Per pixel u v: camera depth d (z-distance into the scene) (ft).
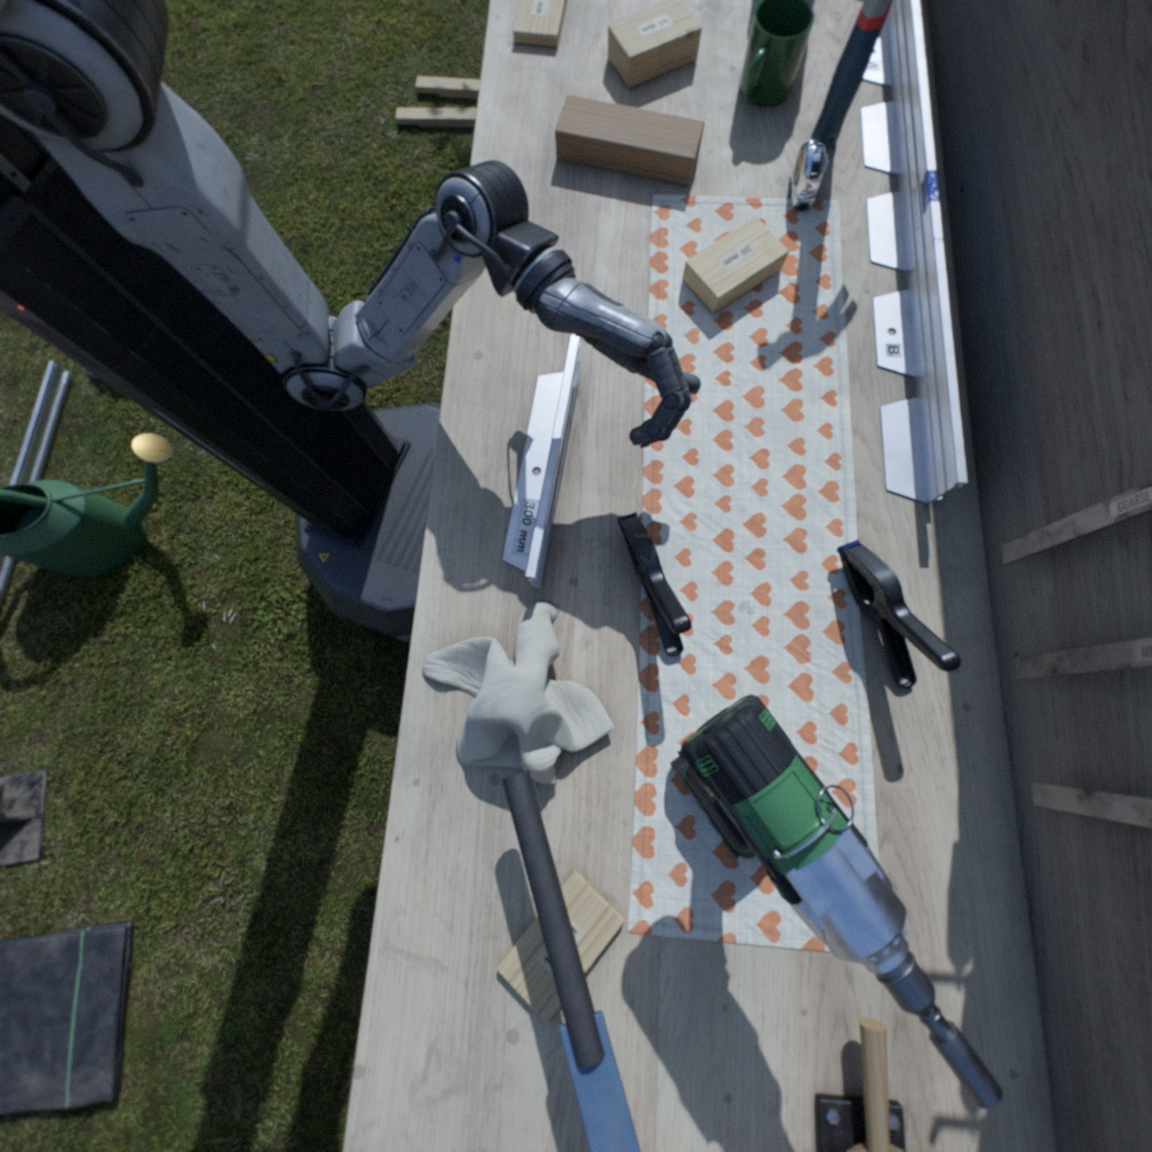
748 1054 2.013
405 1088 2.007
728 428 2.564
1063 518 2.015
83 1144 4.366
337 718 5.045
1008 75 2.432
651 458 2.537
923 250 2.581
